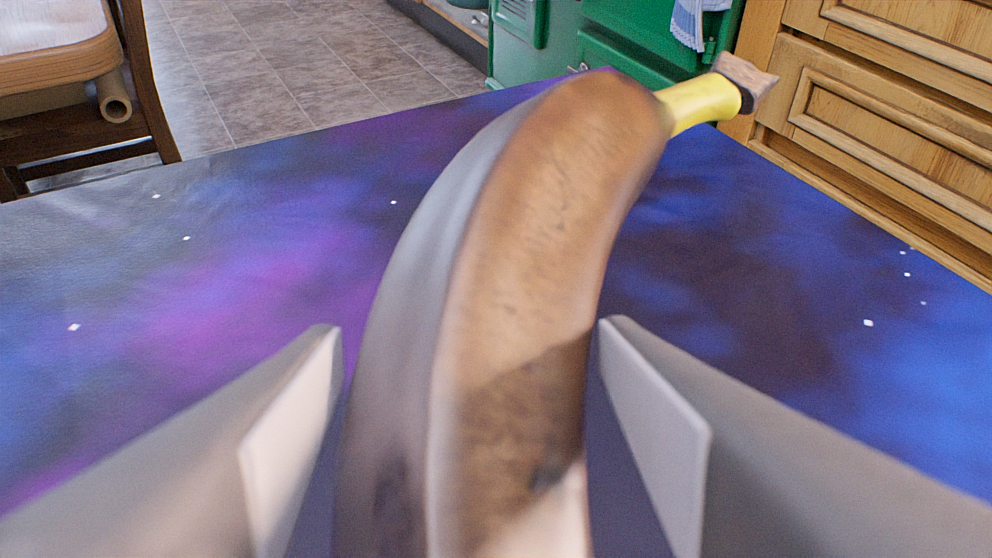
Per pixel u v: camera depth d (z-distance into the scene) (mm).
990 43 970
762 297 448
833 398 381
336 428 358
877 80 1134
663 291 450
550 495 88
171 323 416
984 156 1013
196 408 67
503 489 86
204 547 51
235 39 2748
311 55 2630
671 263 474
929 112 1072
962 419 371
